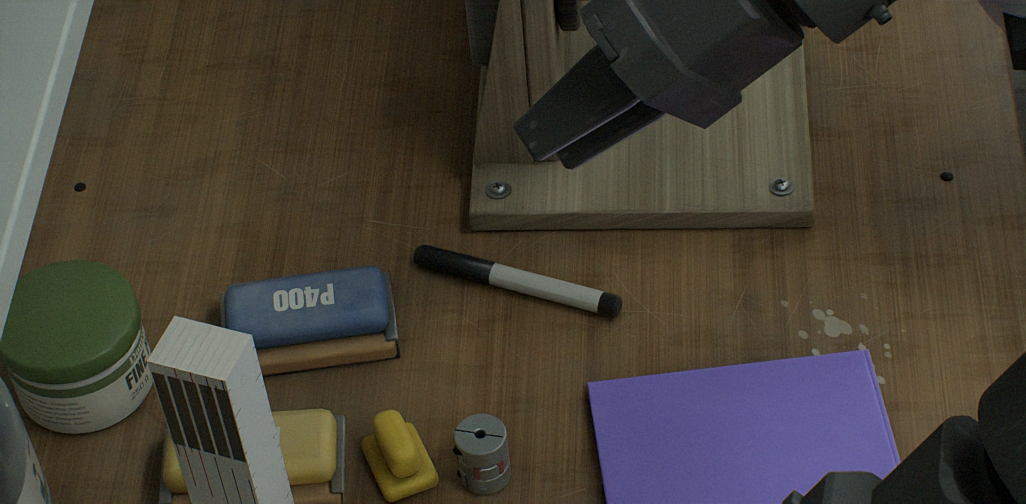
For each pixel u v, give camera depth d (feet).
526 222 4.406
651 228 4.402
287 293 4.207
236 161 4.631
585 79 3.128
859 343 4.159
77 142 4.709
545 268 4.353
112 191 4.595
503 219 4.403
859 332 4.178
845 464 3.920
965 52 4.703
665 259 4.346
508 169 4.473
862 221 4.379
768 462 3.936
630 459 3.963
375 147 4.630
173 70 4.849
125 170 4.637
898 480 2.215
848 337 4.171
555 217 4.390
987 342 4.138
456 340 4.238
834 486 2.229
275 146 4.655
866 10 3.029
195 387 3.282
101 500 4.030
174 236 4.490
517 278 4.282
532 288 4.272
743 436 3.981
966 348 4.132
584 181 4.433
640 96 3.016
